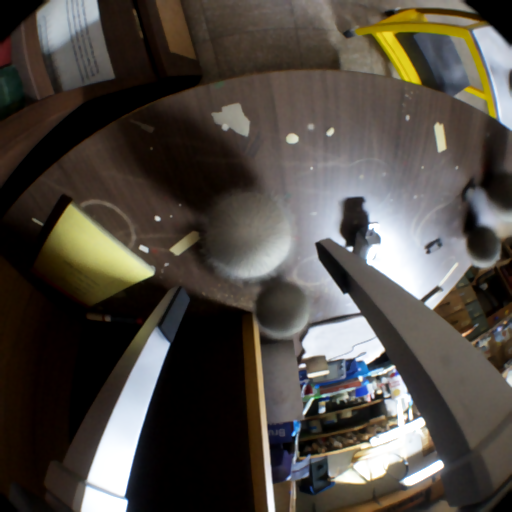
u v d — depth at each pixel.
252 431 0.225
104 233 0.177
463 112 0.085
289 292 0.231
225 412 0.246
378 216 0.194
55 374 0.249
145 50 0.169
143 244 0.204
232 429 0.229
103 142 0.114
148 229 0.189
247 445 0.213
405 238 0.222
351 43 0.407
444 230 0.210
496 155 0.104
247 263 0.141
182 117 0.114
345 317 0.389
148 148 0.127
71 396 0.268
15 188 0.192
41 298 0.263
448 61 0.192
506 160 0.102
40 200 0.133
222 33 0.400
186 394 0.268
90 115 0.191
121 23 0.107
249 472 0.187
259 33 0.409
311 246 0.226
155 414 0.250
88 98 0.099
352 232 0.212
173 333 0.081
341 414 1.209
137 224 0.182
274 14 0.339
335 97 0.106
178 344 0.321
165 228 0.191
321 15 0.323
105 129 0.106
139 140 0.121
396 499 0.638
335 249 0.080
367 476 0.862
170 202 0.169
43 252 0.179
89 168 0.127
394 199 0.176
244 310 0.331
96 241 0.181
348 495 0.918
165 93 0.564
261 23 0.373
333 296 0.319
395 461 1.004
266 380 0.421
